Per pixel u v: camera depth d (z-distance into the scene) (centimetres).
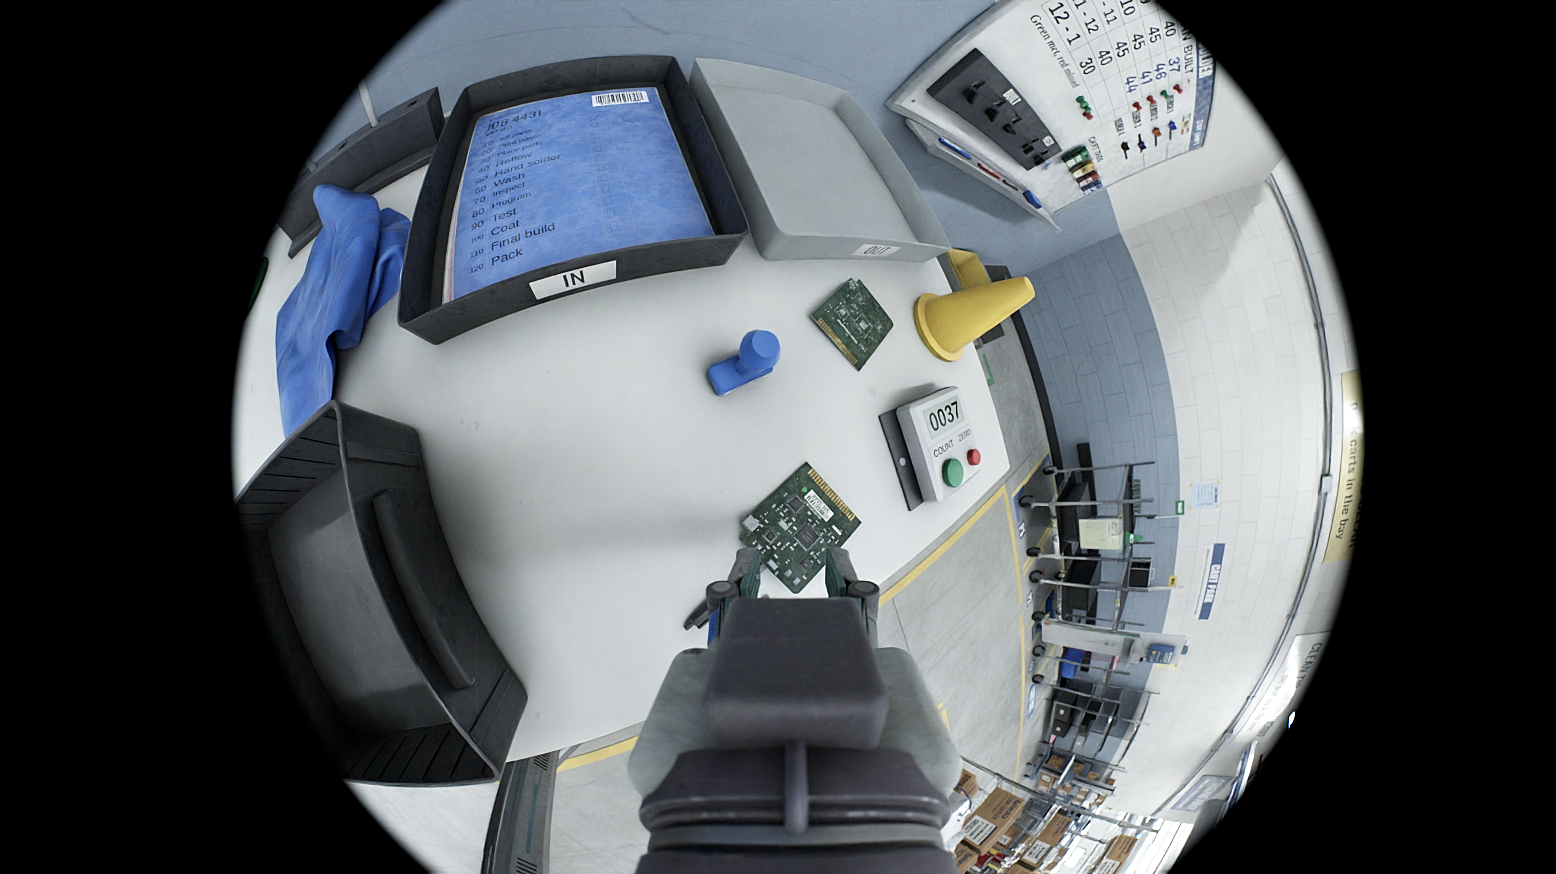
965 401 37.4
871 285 32.1
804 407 26.4
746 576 14.9
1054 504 173.3
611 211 19.4
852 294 29.5
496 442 15.5
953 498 34.2
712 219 24.0
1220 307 77.8
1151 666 151.1
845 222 31.4
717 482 22.5
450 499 13.3
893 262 34.6
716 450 22.7
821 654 5.3
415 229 8.9
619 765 71.8
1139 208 86.0
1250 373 67.5
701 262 22.5
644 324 21.1
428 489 11.9
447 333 13.0
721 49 22.7
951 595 156.7
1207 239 66.7
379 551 6.0
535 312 17.3
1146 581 138.4
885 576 28.5
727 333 24.1
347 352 7.8
